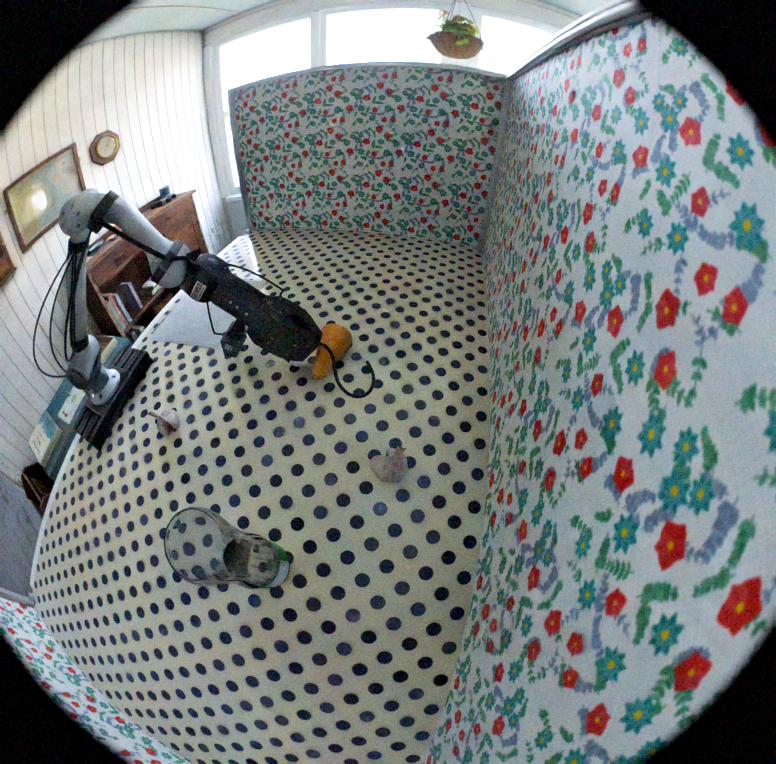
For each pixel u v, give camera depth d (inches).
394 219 36.92
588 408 7.90
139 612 10.24
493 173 27.83
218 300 17.41
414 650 11.51
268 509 16.50
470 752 4.01
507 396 17.51
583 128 6.99
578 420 8.42
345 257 34.41
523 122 15.74
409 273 32.29
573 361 9.45
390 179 32.23
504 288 22.21
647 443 4.75
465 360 24.37
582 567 5.69
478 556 14.93
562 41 4.48
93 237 36.57
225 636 10.95
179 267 14.68
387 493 17.56
